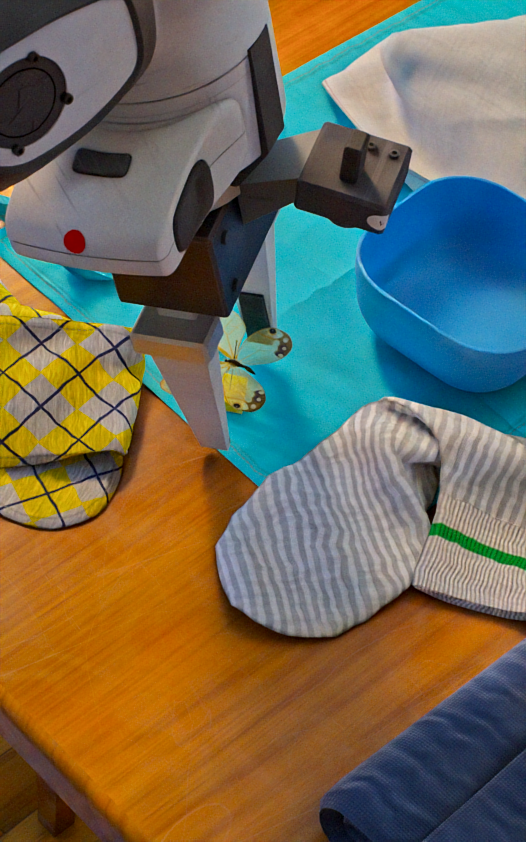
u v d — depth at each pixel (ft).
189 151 2.283
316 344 2.994
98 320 2.979
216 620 2.651
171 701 2.562
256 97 2.348
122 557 2.702
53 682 2.561
